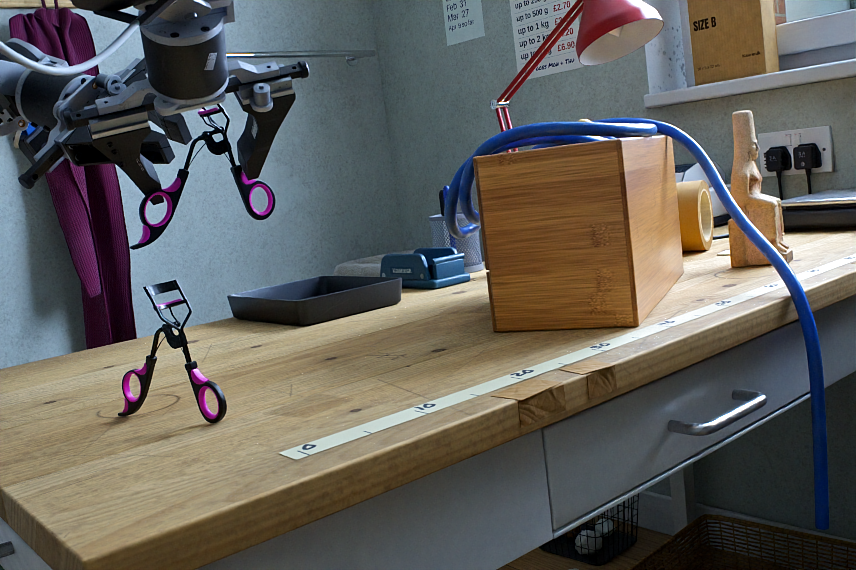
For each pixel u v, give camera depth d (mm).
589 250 821
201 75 575
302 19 2390
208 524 467
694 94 1740
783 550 1782
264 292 1247
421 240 2559
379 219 2577
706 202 1331
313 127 2423
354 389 713
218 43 570
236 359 909
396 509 576
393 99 2541
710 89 1710
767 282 966
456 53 2299
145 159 656
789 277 871
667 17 1895
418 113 2465
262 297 1244
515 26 2117
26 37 1873
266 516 490
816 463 861
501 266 861
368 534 561
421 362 783
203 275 2221
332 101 2461
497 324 874
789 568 1679
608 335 796
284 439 594
